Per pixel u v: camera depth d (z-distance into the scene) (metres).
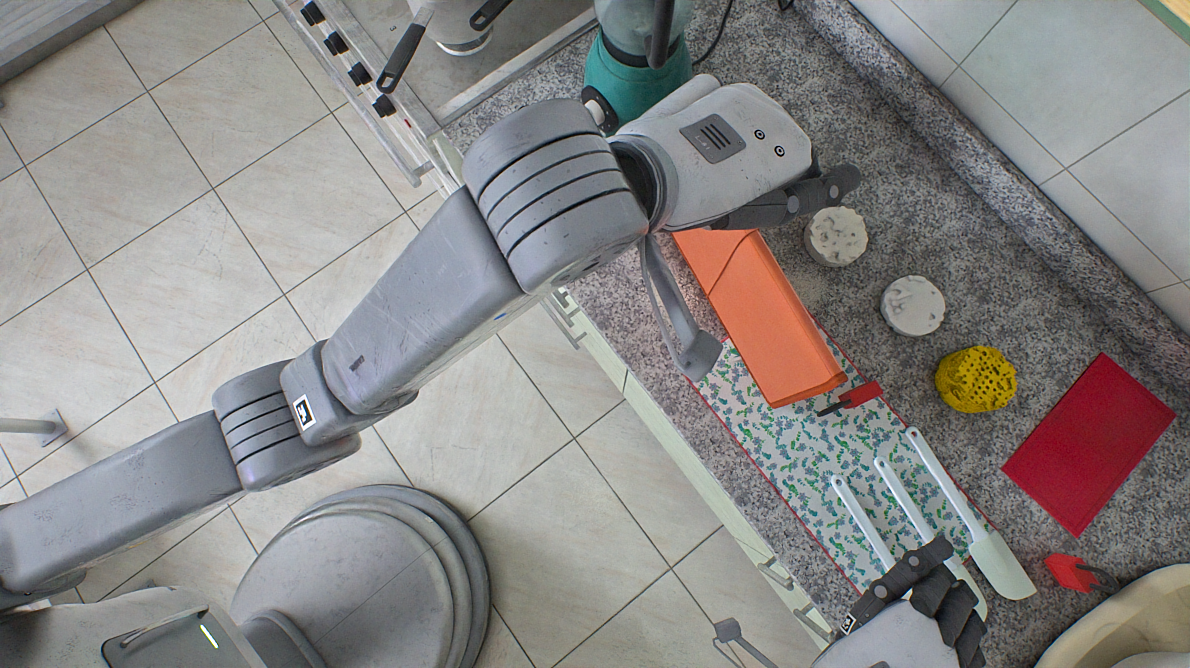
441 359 0.406
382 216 1.841
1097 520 0.791
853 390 0.810
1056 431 0.815
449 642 1.340
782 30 0.962
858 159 0.910
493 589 1.599
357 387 0.462
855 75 0.943
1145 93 0.644
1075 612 0.766
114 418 1.708
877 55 0.888
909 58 0.868
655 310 0.326
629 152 0.342
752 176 0.389
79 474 0.578
